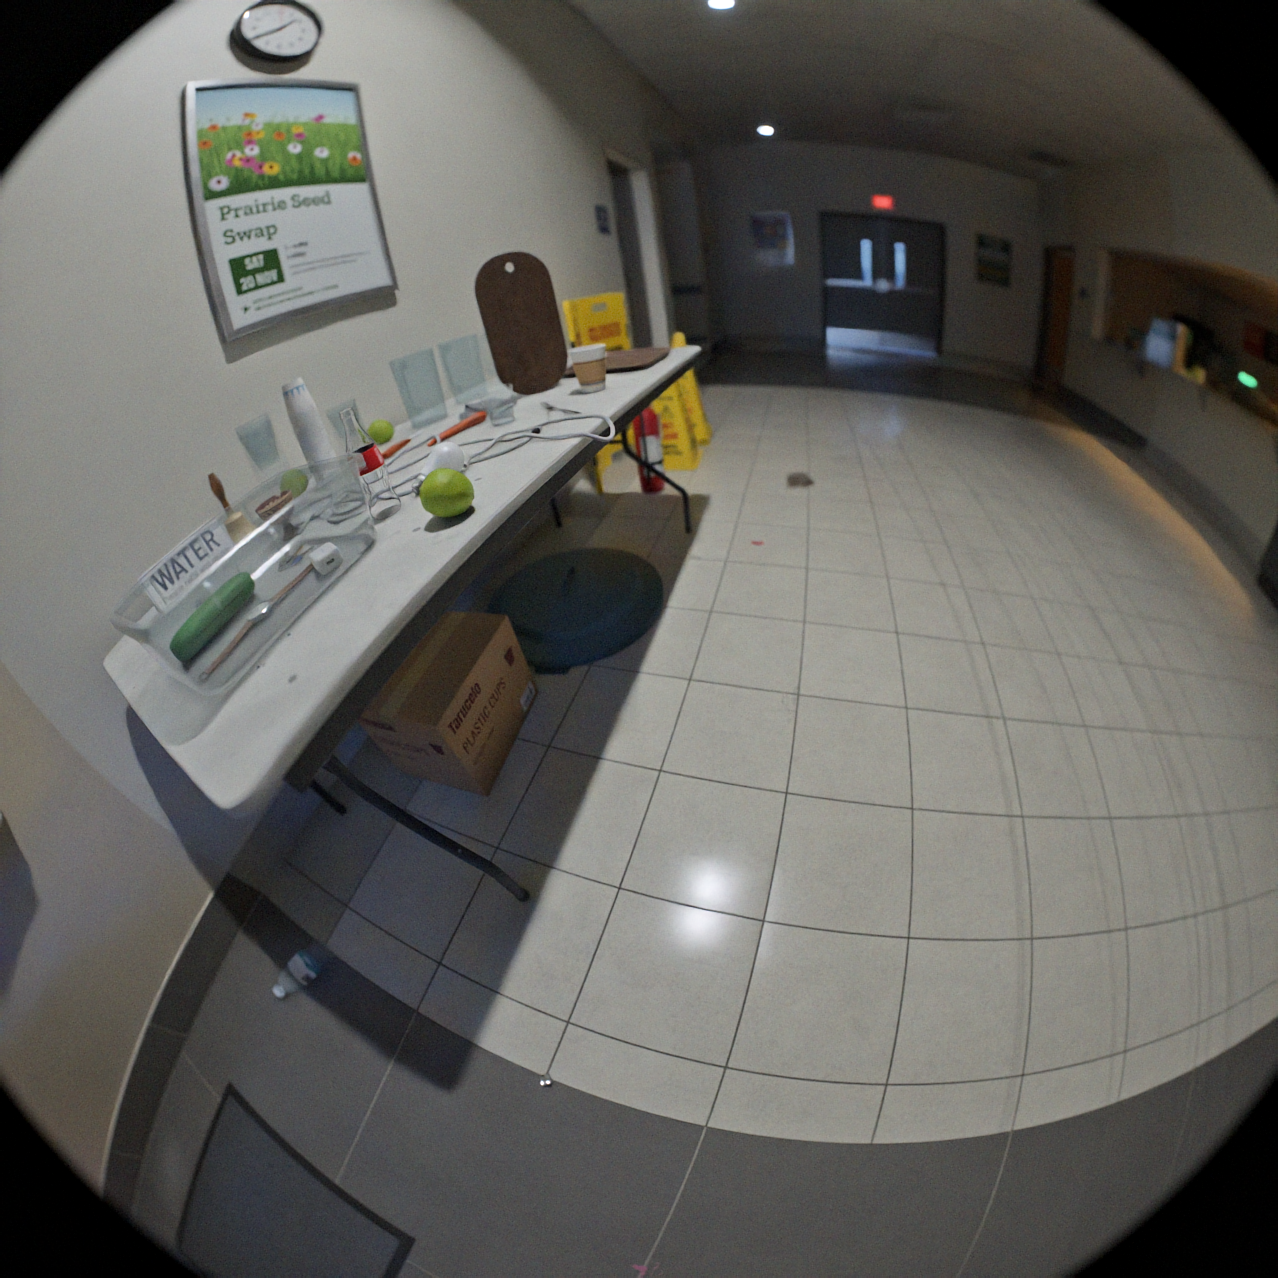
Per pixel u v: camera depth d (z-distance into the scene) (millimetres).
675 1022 650
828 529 1798
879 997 611
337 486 823
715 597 1553
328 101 491
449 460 661
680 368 1332
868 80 1731
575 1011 681
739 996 672
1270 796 423
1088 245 2330
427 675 997
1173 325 1669
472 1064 594
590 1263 254
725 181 4532
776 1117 477
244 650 416
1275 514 925
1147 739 802
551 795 1064
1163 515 1661
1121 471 2147
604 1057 608
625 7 1029
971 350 5004
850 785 970
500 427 900
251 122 355
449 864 941
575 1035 644
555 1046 628
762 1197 351
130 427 491
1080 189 1911
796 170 4110
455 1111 512
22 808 279
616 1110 524
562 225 1779
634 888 869
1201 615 1047
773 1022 622
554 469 677
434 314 1241
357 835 1007
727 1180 392
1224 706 734
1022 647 1170
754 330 6083
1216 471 1538
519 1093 552
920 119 2242
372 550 540
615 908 840
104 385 400
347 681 369
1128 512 1710
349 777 674
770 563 1661
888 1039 543
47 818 336
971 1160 282
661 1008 674
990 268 4014
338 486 821
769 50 1541
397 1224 271
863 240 4615
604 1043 629
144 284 386
